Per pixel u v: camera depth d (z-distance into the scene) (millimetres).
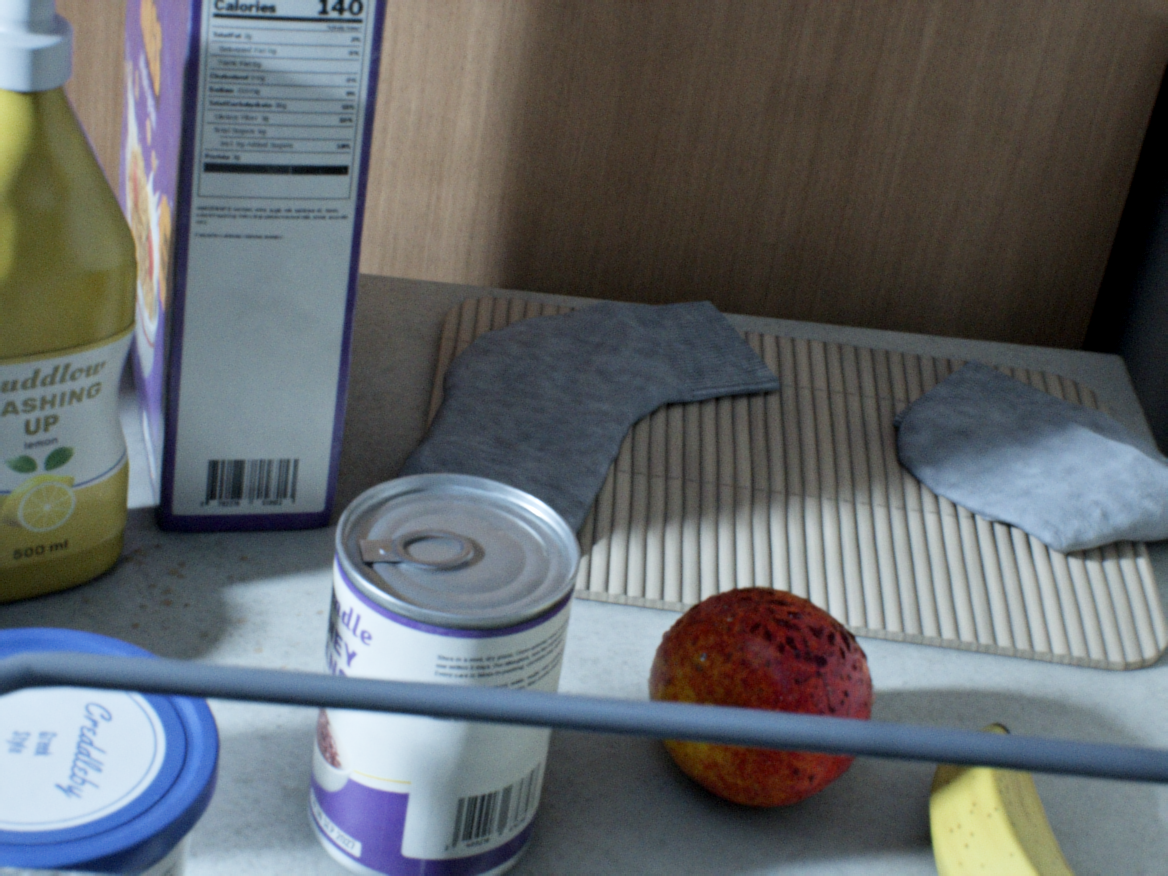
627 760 878
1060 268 1197
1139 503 1017
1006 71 1141
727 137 1155
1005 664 956
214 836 819
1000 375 1115
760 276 1194
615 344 1085
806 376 1103
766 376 1087
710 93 1143
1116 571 1010
